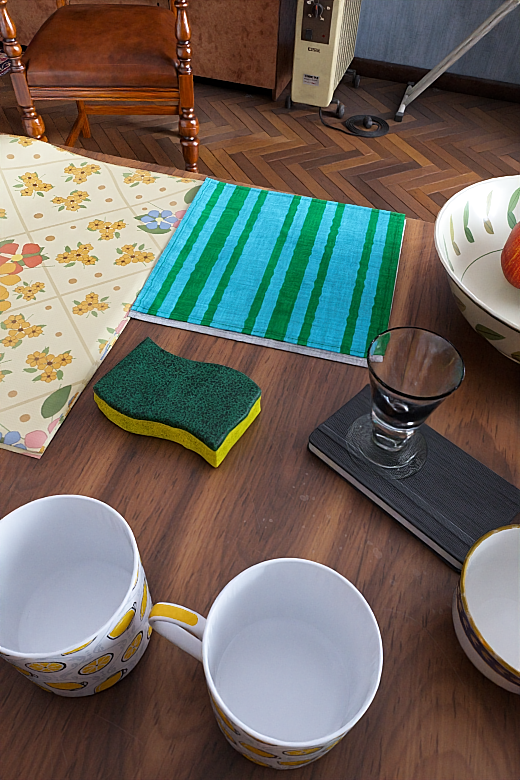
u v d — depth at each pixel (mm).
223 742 307
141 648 321
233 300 524
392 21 2447
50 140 2168
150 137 2209
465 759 306
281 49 2326
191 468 414
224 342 494
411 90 2451
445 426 446
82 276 536
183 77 1609
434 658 338
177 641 298
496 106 2488
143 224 590
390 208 1964
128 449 422
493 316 409
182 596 356
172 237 574
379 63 2573
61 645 331
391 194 2019
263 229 594
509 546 339
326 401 457
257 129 2278
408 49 2506
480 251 534
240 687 320
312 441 417
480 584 352
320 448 413
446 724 317
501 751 309
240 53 2324
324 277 549
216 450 397
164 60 1608
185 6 1481
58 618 340
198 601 354
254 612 326
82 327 494
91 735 307
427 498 391
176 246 568
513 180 524
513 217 536
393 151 2209
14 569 317
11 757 299
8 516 293
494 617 347
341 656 326
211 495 401
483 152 2231
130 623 285
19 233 572
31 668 266
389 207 1968
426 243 593
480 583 352
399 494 392
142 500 396
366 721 316
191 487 404
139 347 451
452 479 401
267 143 2212
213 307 517
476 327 457
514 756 308
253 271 551
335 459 408
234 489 404
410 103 2474
